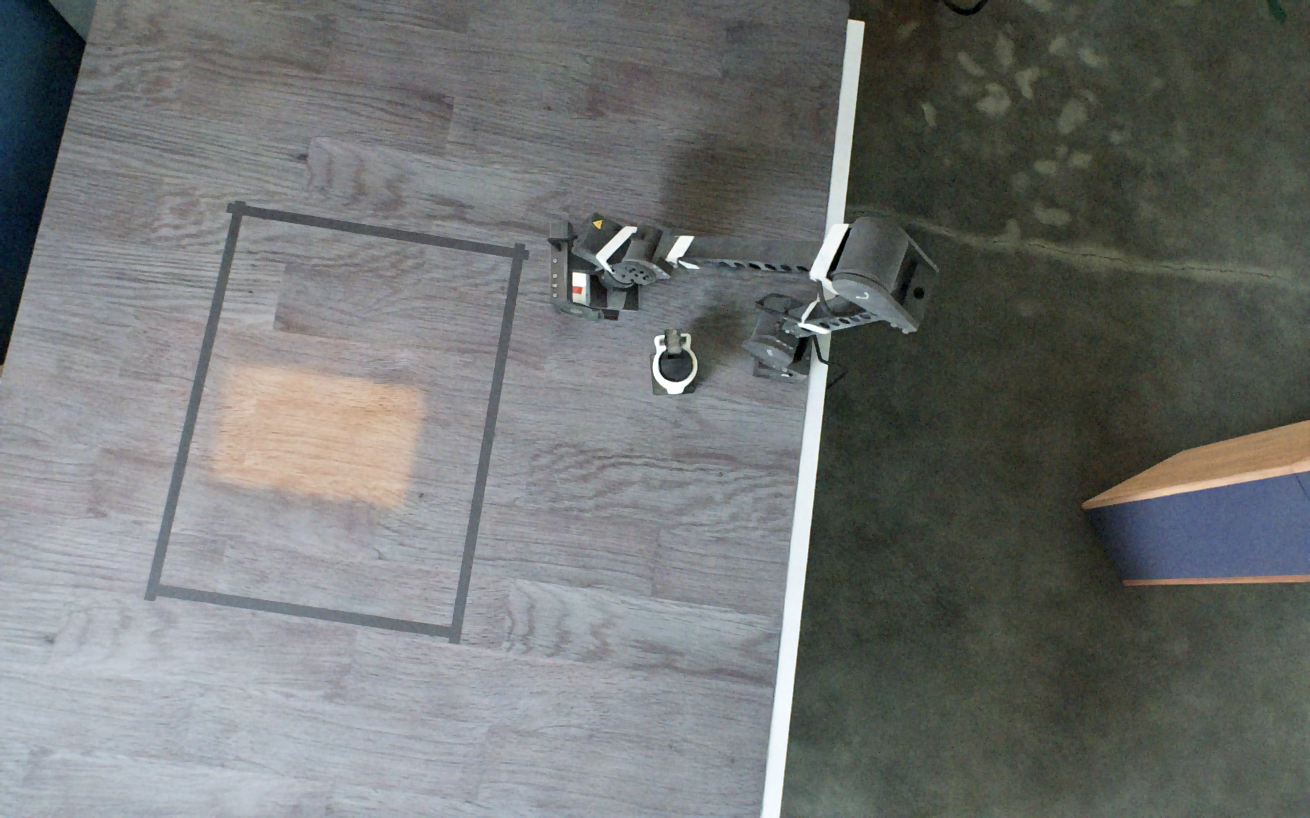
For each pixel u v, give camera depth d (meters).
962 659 2.494
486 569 1.713
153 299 1.753
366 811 1.636
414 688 1.673
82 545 1.676
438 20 1.876
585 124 1.860
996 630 2.512
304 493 1.714
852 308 1.394
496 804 1.651
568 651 1.699
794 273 1.302
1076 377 2.637
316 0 1.866
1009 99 2.759
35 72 2.361
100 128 1.798
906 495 2.554
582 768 1.669
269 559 1.692
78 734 1.627
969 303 2.652
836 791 2.421
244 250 1.778
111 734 1.630
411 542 1.712
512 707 1.678
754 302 1.661
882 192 2.688
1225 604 2.561
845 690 2.463
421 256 1.798
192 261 1.769
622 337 1.797
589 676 1.695
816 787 2.420
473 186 1.826
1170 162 2.759
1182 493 2.132
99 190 1.779
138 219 1.775
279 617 1.678
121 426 1.713
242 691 1.654
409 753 1.655
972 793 2.441
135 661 1.651
